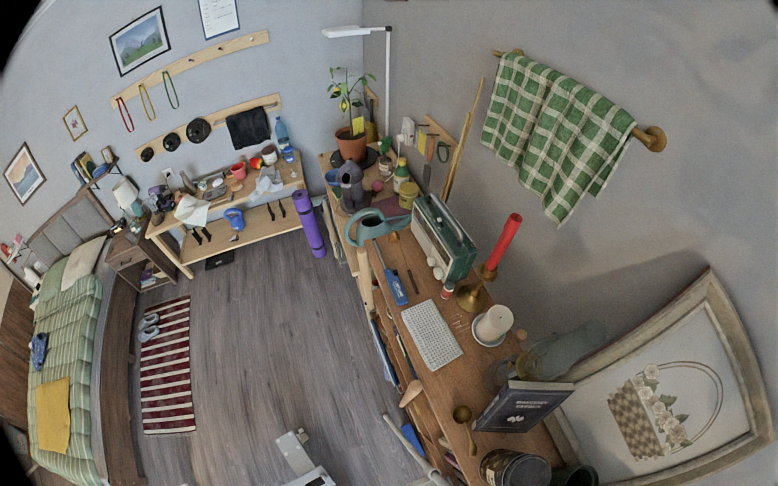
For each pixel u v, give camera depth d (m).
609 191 0.359
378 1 0.912
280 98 1.409
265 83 1.281
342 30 0.745
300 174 1.565
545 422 0.420
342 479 1.028
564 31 0.301
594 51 0.272
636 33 0.187
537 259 0.599
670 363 0.239
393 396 1.354
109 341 0.952
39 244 0.659
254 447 1.063
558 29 0.309
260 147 1.613
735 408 0.108
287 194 2.042
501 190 0.660
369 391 1.364
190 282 1.682
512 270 0.713
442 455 0.621
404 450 1.161
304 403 1.281
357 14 1.155
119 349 1.034
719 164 0.155
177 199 1.377
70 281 0.834
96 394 0.647
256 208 1.944
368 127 1.558
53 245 0.819
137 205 1.255
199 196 1.427
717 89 0.114
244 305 1.624
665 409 0.227
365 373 1.429
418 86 0.893
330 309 1.669
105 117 0.747
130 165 1.101
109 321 1.014
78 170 0.728
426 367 0.514
